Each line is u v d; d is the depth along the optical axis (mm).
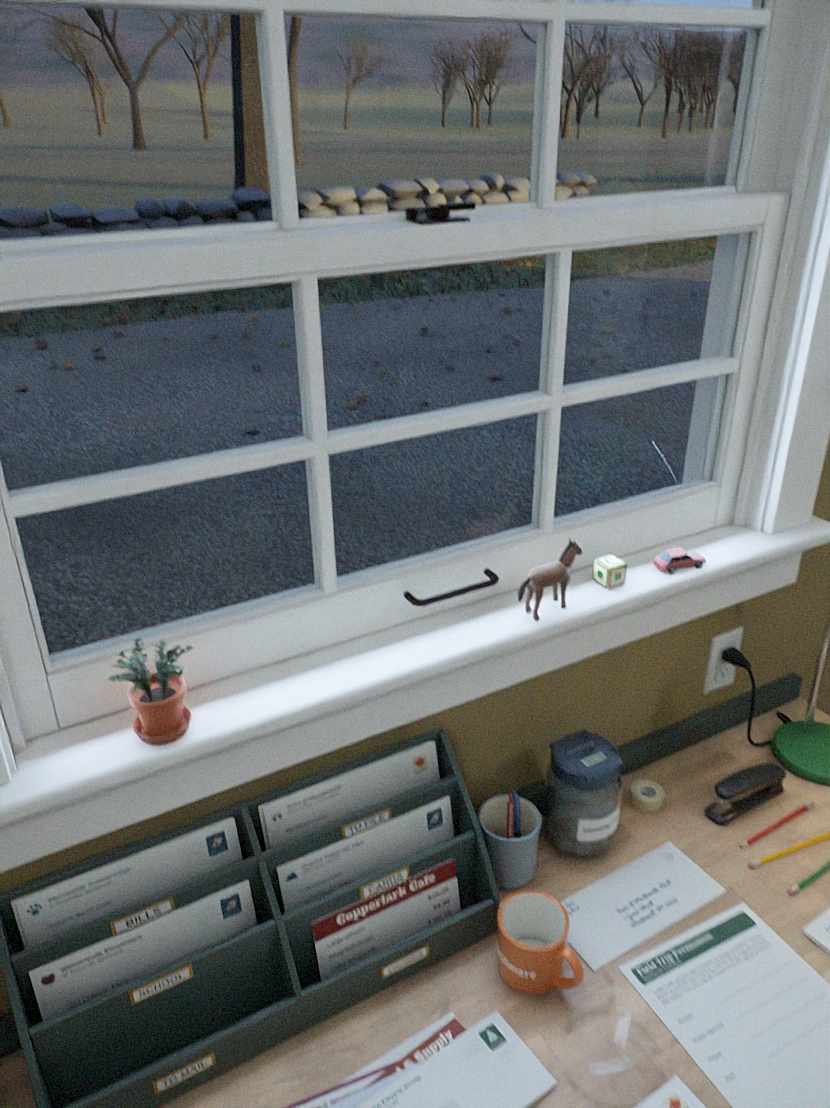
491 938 1142
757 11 1078
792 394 1262
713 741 1486
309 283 892
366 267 919
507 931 1111
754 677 1536
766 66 1117
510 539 1181
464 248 962
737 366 1260
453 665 1079
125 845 1006
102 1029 933
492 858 1189
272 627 1039
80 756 916
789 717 1542
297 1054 1007
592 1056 1001
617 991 1072
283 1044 1018
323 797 1077
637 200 1116
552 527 1207
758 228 1172
